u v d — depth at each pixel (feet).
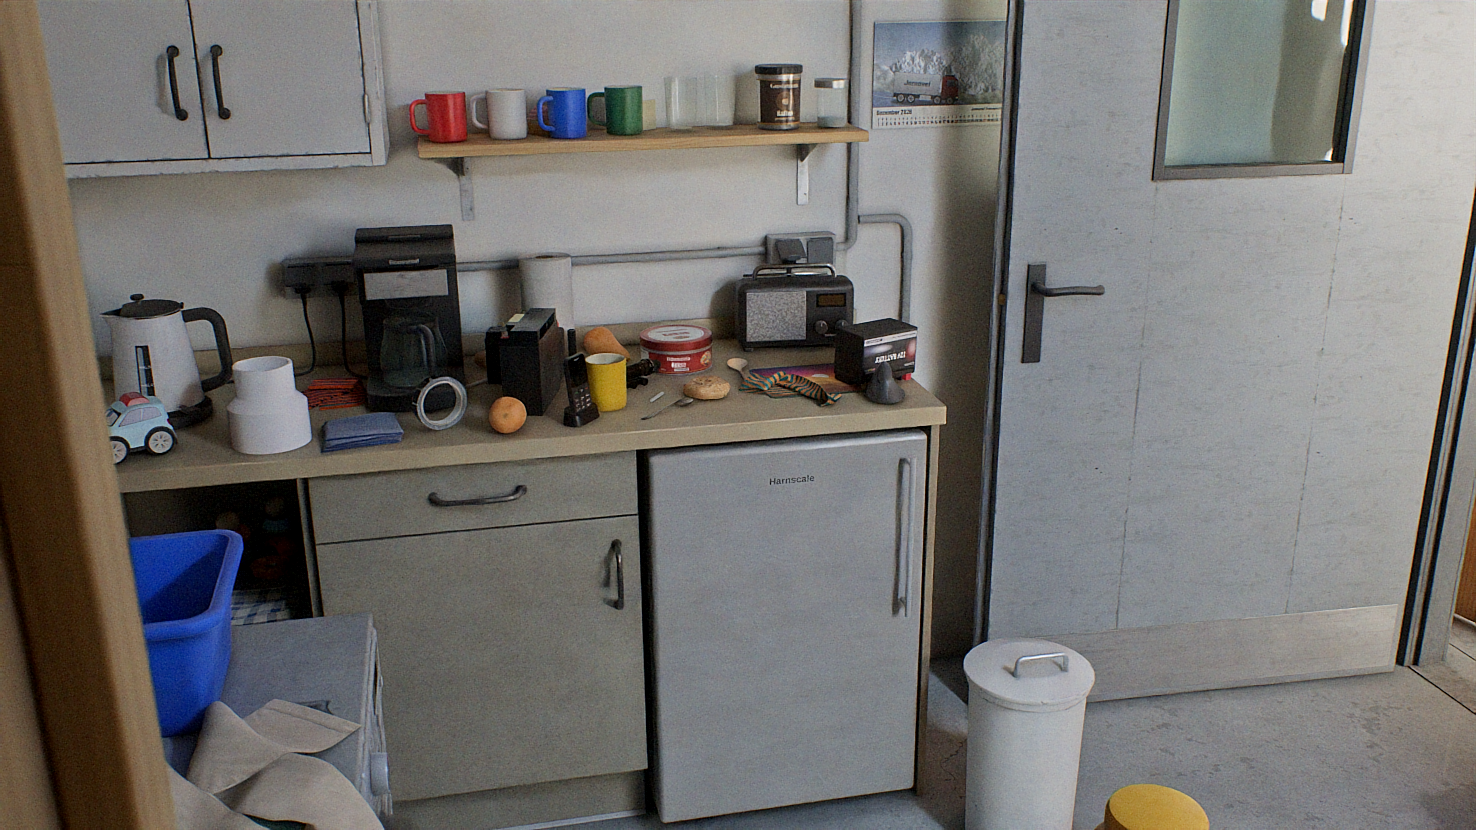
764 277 10.028
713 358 9.563
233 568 5.451
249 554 9.279
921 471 8.604
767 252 9.905
